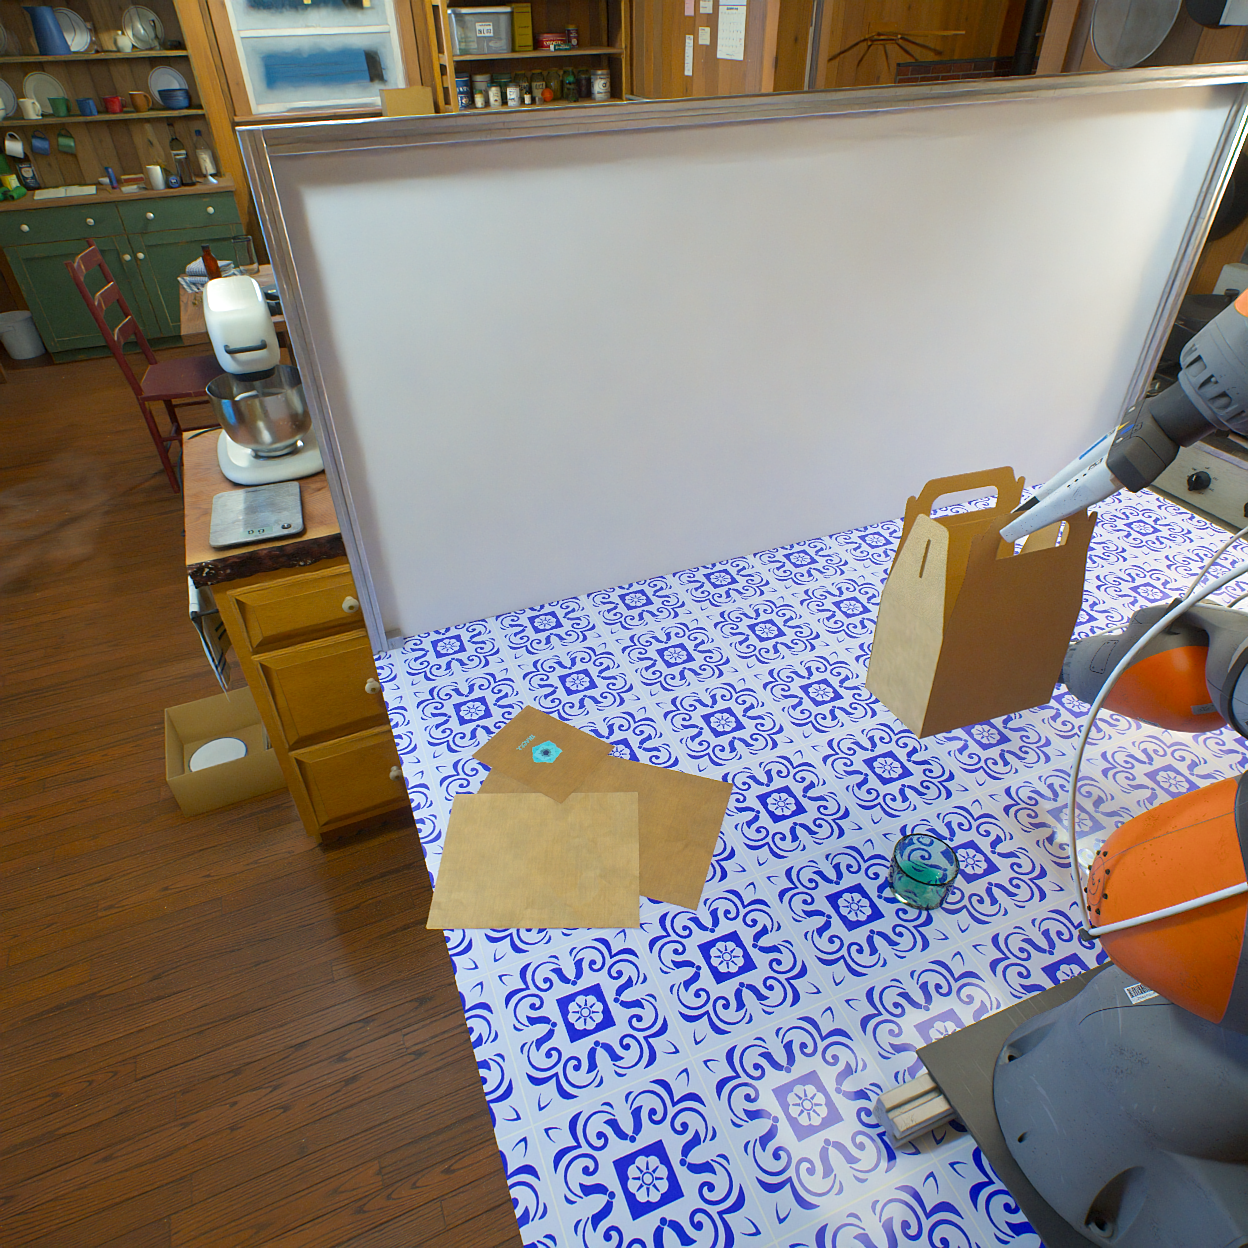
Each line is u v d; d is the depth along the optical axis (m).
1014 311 1.693
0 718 2.578
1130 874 0.619
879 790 1.271
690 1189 0.855
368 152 1.123
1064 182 1.562
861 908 1.110
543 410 1.431
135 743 2.481
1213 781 1.273
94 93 4.762
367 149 1.120
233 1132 1.628
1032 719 1.387
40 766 2.413
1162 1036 0.706
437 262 1.233
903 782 1.283
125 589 3.127
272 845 2.174
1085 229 1.642
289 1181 1.559
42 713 2.592
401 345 1.282
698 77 4.765
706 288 1.415
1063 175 1.552
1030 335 1.745
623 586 1.715
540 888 1.142
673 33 4.889
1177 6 2.331
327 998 1.841
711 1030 0.984
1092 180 1.582
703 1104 0.920
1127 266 1.737
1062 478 0.822
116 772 2.390
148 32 4.698
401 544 1.476
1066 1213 0.784
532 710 1.423
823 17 6.106
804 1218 0.833
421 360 1.306
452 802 1.268
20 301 5.177
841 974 1.037
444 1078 1.701
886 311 1.577
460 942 1.081
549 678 1.491
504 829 1.222
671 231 1.337
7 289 5.118
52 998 1.853
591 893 1.134
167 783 2.352
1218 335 0.660
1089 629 1.574
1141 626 1.091
